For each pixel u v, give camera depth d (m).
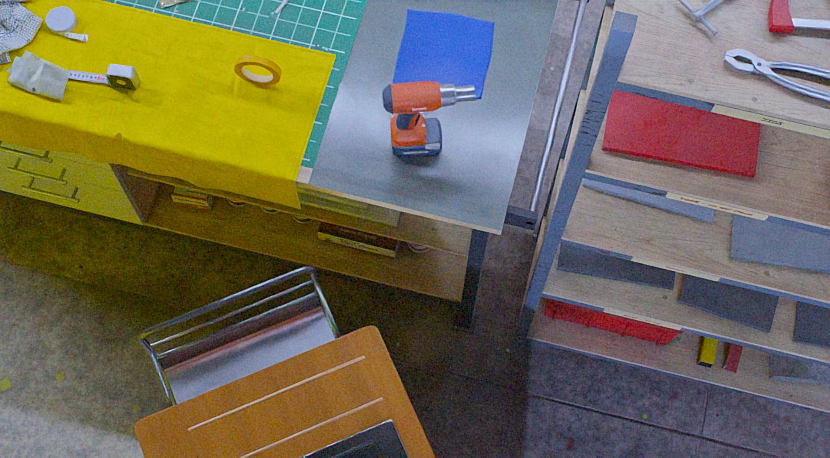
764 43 1.909
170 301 3.459
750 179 2.212
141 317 3.439
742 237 2.539
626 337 3.276
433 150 2.637
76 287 3.470
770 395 3.219
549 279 2.913
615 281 2.914
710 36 1.912
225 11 2.798
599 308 2.914
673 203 2.567
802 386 3.231
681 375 3.243
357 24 2.791
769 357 3.254
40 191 3.138
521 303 3.477
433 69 2.746
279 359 2.757
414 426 2.521
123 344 3.406
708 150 2.217
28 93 2.702
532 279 2.833
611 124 2.234
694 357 3.257
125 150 2.711
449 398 3.362
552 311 3.237
